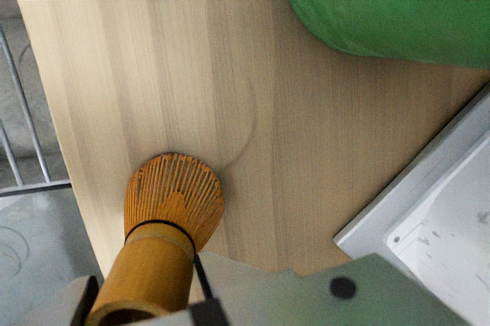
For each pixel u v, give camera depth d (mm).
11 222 1052
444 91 173
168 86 153
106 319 80
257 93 160
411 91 170
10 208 1035
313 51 157
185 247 107
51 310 74
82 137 155
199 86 155
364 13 84
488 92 167
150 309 72
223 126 163
